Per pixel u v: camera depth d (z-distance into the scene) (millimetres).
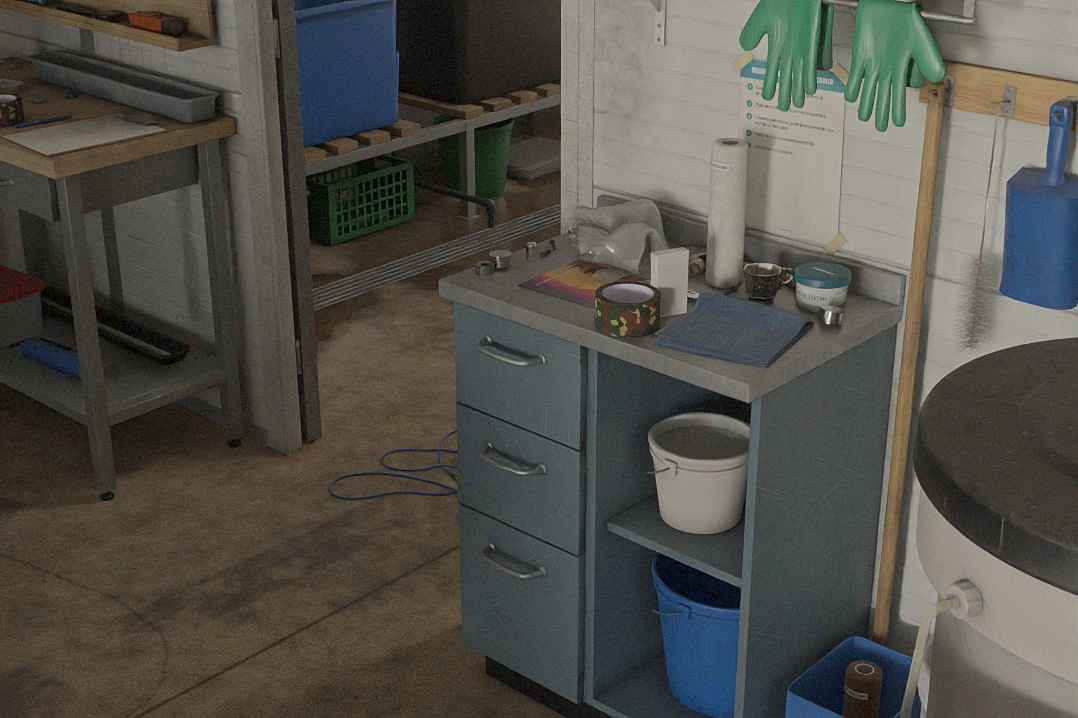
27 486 3895
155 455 4046
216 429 4183
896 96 2285
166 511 3778
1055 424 1656
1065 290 2376
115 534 3678
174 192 4040
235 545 3630
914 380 2622
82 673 3170
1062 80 2342
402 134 5402
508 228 5703
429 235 5606
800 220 2747
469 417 2858
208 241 3869
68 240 3562
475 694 3101
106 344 4147
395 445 4094
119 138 3585
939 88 2426
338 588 3459
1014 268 2408
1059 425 1654
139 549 3615
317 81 5131
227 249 3887
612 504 2770
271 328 3923
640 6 2847
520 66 5834
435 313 4929
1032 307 2498
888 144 2587
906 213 2602
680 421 2803
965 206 2524
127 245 4269
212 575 3511
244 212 3859
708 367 2415
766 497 2501
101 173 3630
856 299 2672
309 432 4093
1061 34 2333
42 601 3415
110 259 4347
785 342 2491
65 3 4066
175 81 3842
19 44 4338
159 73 3932
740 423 2774
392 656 3221
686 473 2664
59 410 3834
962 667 1691
